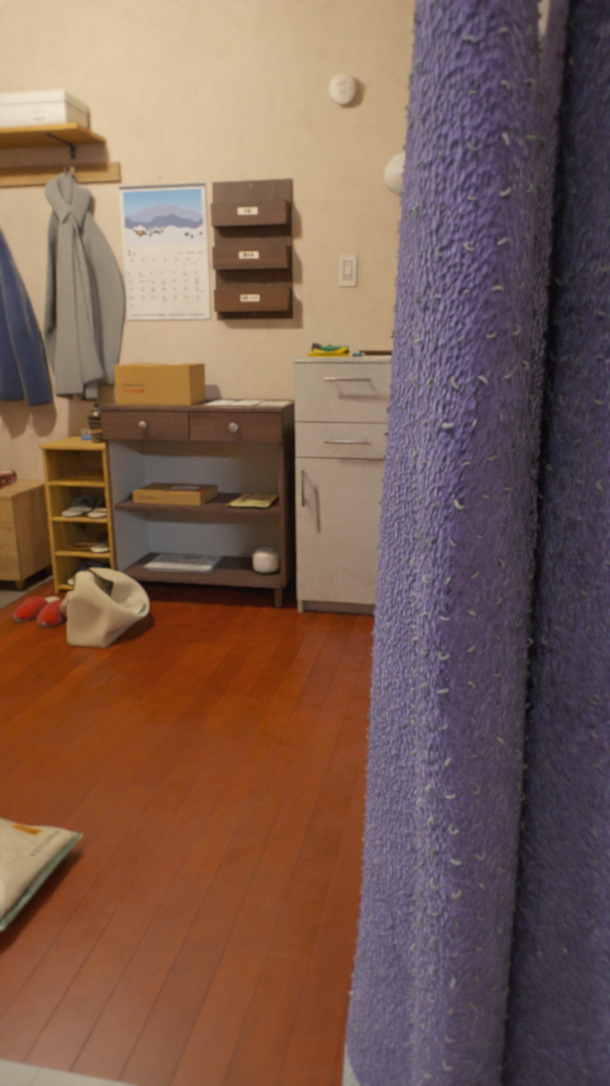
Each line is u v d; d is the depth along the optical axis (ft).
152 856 5.429
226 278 10.338
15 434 11.555
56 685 8.083
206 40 9.685
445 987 0.683
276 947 4.618
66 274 10.331
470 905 0.658
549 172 1.193
